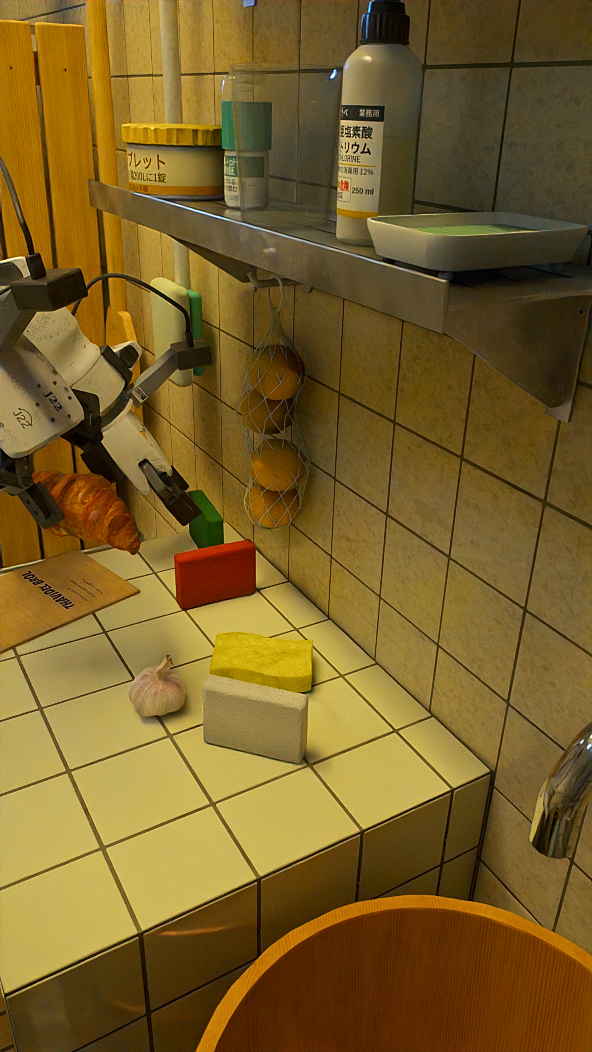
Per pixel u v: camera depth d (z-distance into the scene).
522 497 0.658
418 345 0.732
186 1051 0.703
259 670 0.850
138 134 0.809
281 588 1.046
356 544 0.901
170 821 0.704
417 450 0.767
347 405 0.857
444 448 0.733
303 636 0.954
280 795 0.733
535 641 0.681
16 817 0.703
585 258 0.556
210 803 0.724
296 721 0.741
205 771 0.756
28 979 0.574
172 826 0.698
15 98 1.173
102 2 1.115
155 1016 0.660
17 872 0.653
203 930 0.646
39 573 1.054
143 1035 0.663
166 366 0.981
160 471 1.019
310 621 0.981
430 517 0.772
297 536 1.022
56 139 1.224
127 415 0.974
